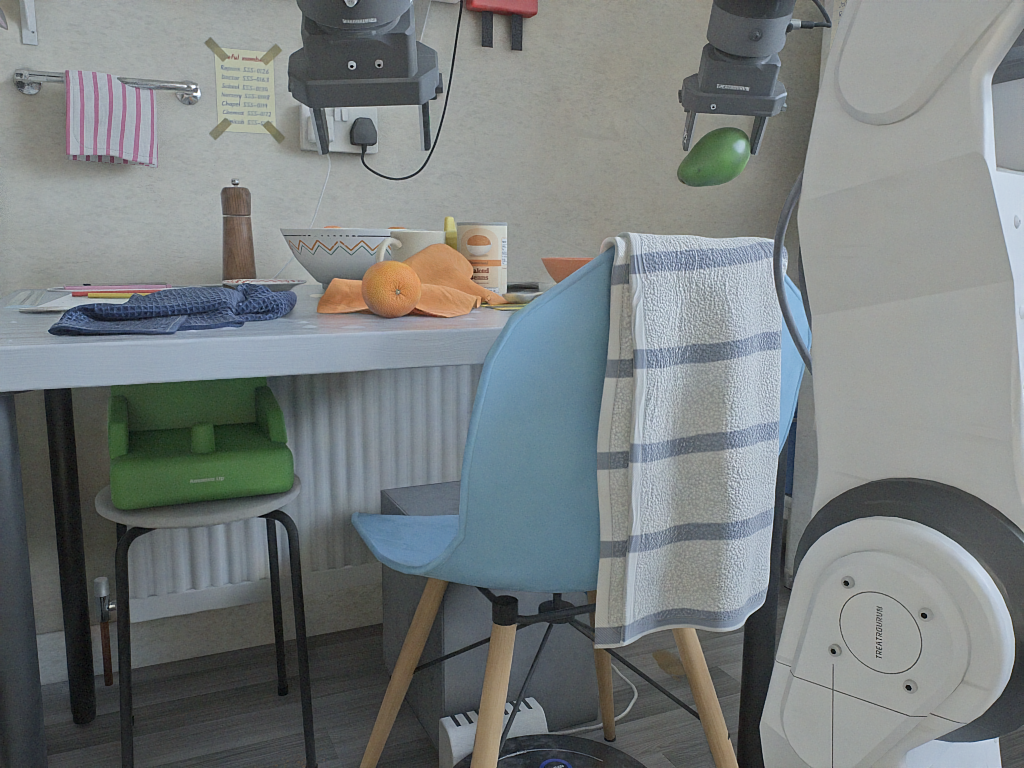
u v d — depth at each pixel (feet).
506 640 3.072
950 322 1.447
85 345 2.235
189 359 2.346
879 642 1.431
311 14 2.005
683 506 2.569
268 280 4.500
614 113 6.248
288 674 5.341
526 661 4.589
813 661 1.528
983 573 1.354
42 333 2.456
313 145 5.292
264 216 5.346
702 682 3.401
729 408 2.493
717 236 6.799
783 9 2.958
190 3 4.989
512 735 4.235
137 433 4.357
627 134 6.319
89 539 5.219
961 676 1.351
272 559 4.907
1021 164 1.685
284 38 5.231
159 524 3.833
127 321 2.639
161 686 5.188
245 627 5.658
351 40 2.076
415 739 4.658
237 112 5.182
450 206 5.840
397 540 3.435
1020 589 1.352
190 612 5.214
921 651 1.379
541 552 2.788
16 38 4.664
